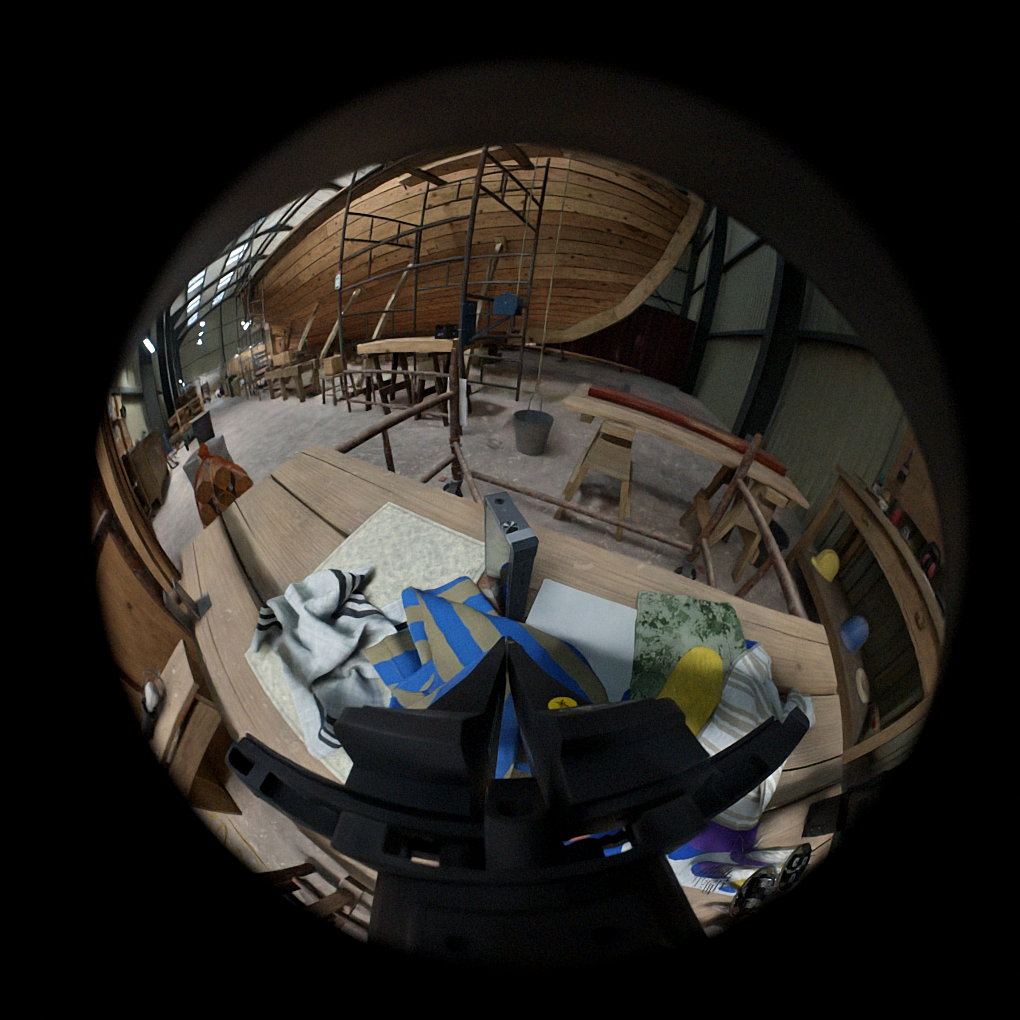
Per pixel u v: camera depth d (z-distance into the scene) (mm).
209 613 142
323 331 4763
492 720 65
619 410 1025
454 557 316
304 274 2276
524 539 189
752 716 152
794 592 355
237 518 281
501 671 86
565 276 3041
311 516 330
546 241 2474
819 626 256
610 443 1036
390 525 339
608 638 259
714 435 992
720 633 259
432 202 1691
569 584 313
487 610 259
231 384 4174
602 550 364
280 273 2026
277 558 255
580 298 3435
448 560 311
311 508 350
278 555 259
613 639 258
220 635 135
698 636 254
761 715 159
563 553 352
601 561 348
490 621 232
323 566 264
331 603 202
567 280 3120
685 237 2204
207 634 121
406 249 2414
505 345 7781
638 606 292
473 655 212
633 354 7894
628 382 5697
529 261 2833
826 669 186
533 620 268
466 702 59
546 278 3121
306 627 169
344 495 381
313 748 107
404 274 2678
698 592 319
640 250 2529
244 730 79
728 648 241
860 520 610
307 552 278
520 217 1329
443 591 272
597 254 2648
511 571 202
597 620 275
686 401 5536
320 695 133
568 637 256
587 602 293
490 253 2685
